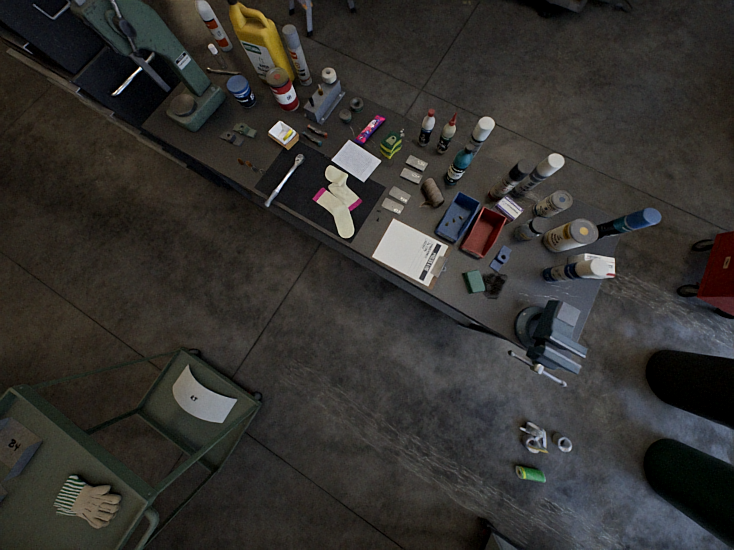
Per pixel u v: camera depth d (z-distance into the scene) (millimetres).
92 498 758
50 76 973
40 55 944
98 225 1875
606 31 2170
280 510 1457
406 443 1518
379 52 2173
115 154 2006
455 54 2151
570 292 813
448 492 1459
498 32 2193
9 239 1865
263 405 1581
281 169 931
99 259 1816
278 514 1453
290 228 1837
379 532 1424
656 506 1423
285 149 950
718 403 1227
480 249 846
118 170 1973
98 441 1557
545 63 2110
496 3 2266
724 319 1634
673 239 1757
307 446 1526
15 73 2209
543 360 670
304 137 961
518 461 1485
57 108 2117
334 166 929
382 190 904
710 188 1834
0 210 1919
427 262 840
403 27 2228
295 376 1615
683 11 2200
